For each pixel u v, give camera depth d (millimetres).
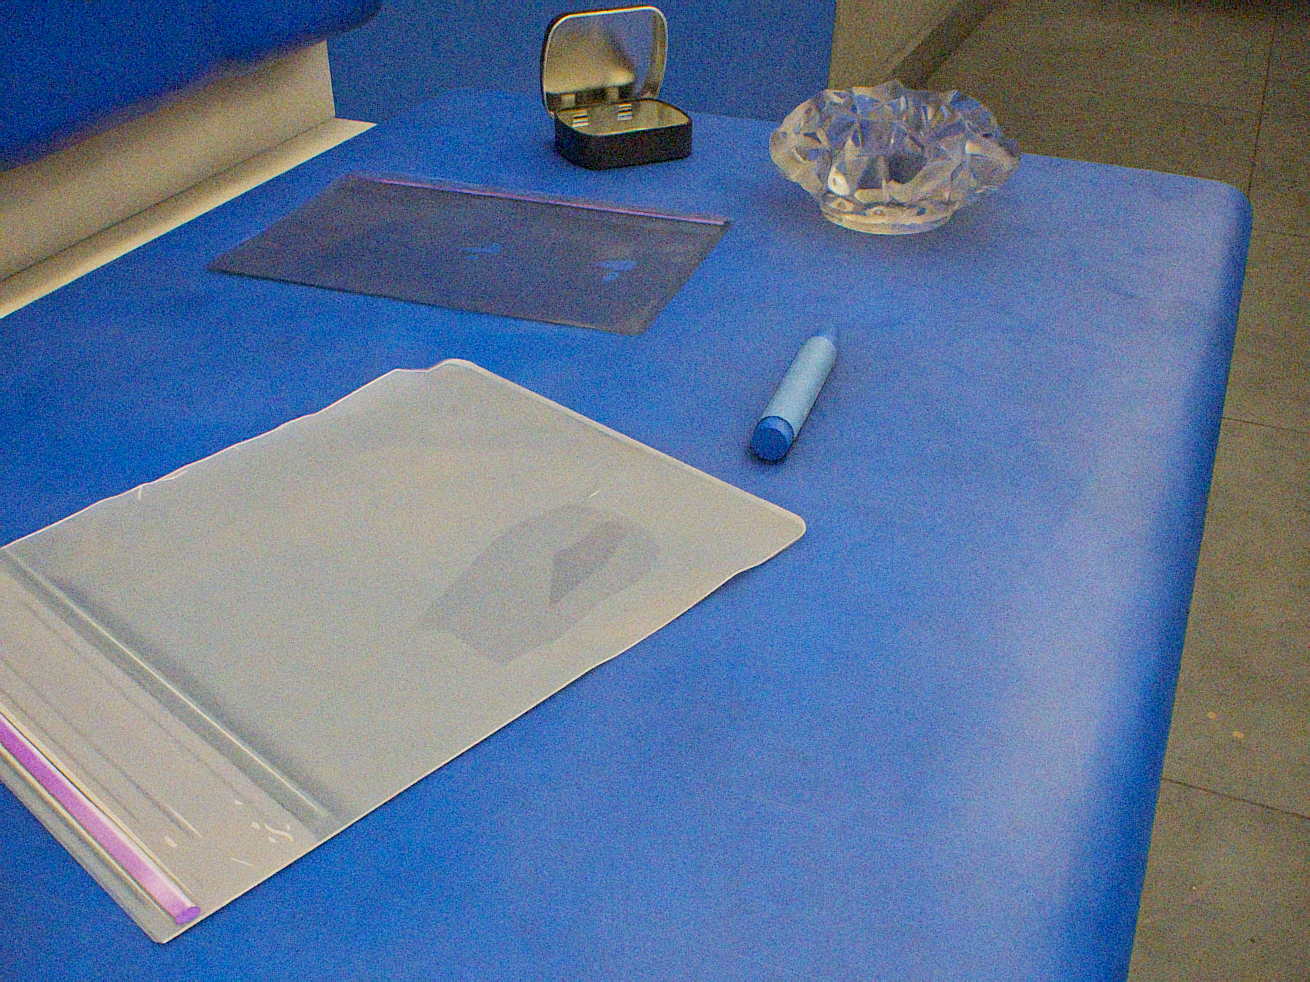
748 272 505
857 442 399
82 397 429
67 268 615
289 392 431
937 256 516
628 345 455
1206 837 913
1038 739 297
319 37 688
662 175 597
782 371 437
